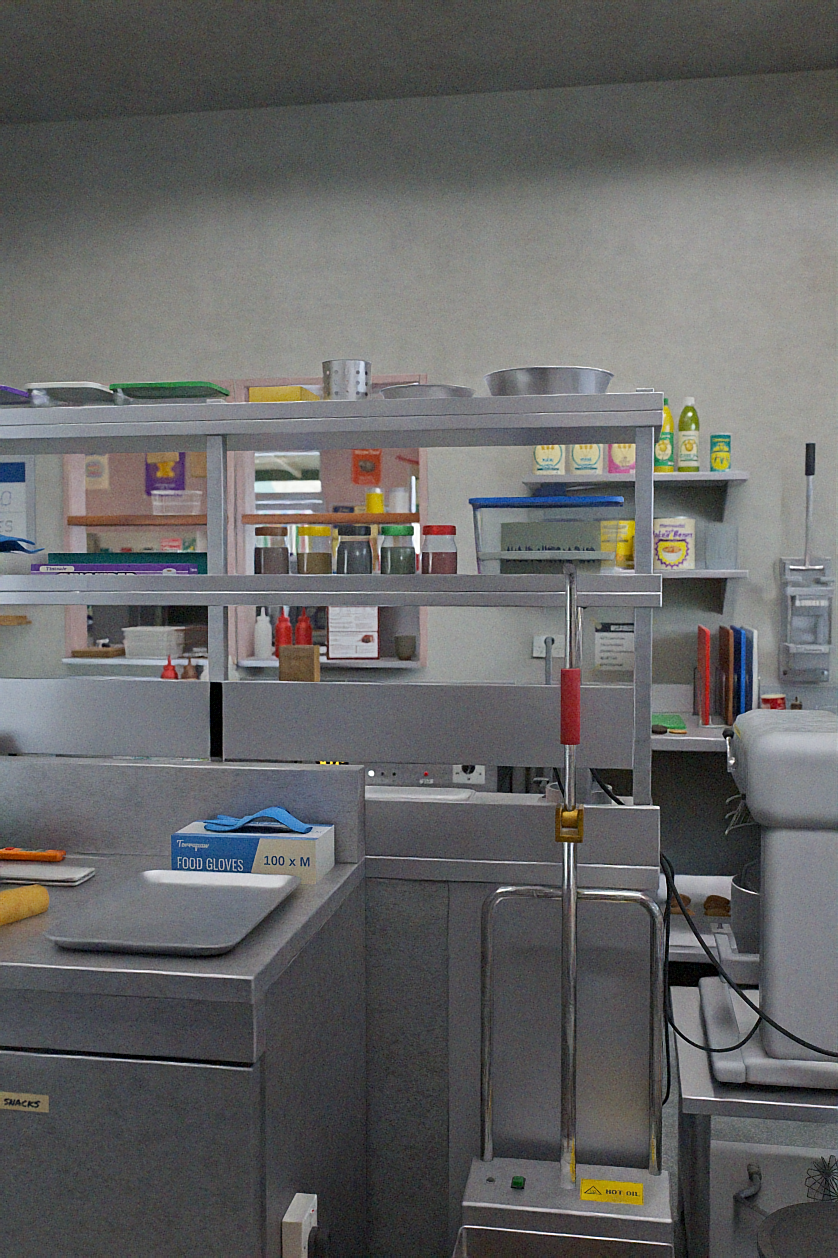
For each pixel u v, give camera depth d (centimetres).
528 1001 210.4
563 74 419.7
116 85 428.8
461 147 437.8
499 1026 211.4
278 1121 160.4
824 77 416.1
